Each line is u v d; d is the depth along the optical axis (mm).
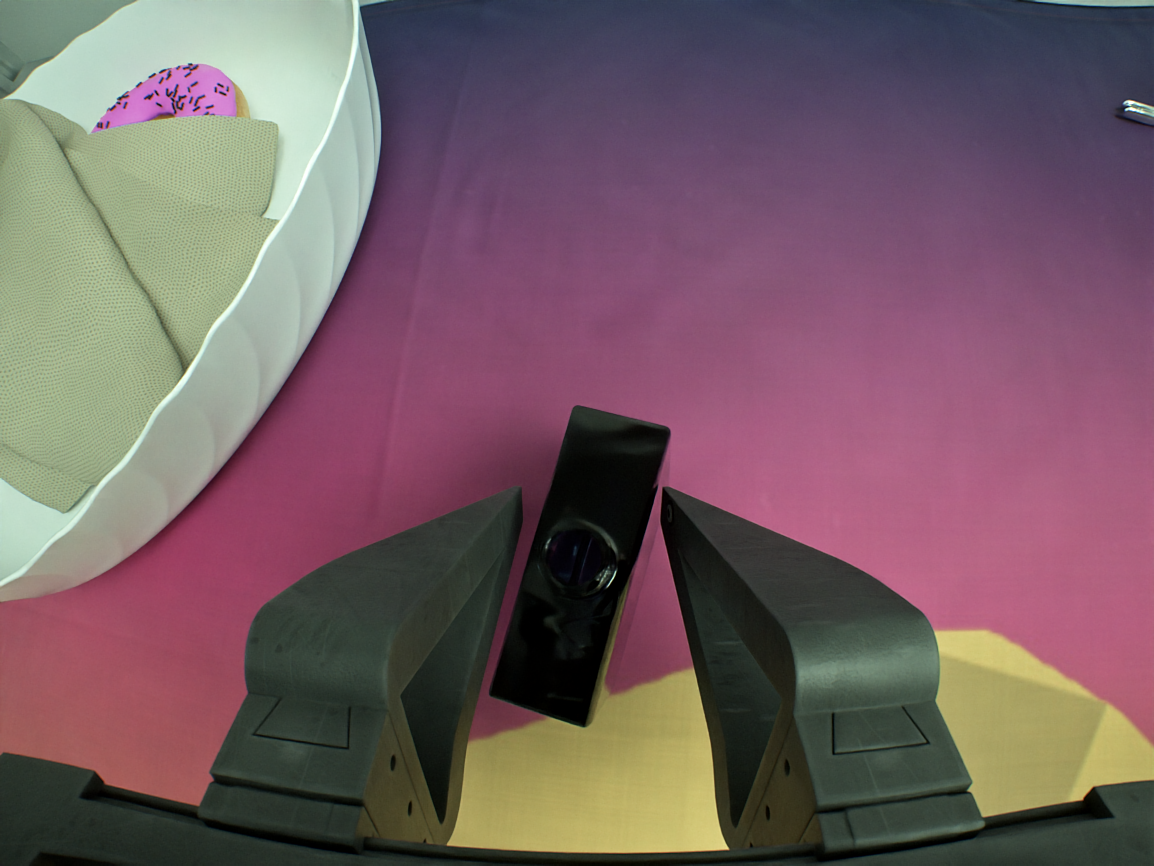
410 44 275
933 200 211
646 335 211
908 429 189
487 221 234
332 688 68
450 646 110
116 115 239
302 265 185
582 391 208
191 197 220
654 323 212
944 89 226
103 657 204
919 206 211
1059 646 161
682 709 174
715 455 195
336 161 185
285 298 183
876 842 53
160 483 172
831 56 238
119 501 160
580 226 227
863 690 67
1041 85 222
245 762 60
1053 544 170
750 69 241
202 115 224
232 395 181
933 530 178
